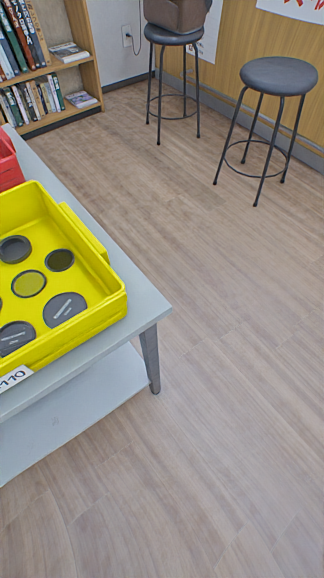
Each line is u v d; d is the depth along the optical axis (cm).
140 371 96.0
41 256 55.2
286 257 142.6
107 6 195.1
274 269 139.0
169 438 102.0
